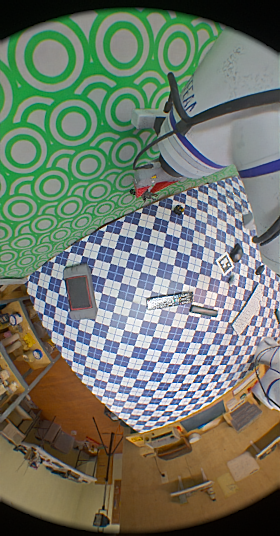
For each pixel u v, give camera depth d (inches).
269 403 6.94
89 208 13.59
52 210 10.14
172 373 17.73
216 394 17.09
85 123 4.25
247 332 18.18
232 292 18.77
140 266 19.00
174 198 19.86
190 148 3.07
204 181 18.90
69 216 12.53
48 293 18.62
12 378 18.26
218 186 20.29
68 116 3.42
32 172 5.48
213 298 18.70
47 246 15.01
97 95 2.75
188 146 3.03
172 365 17.86
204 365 17.79
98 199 12.86
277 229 2.21
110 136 5.81
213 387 17.29
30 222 9.67
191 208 19.76
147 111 3.73
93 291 18.07
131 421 16.63
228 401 22.02
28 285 18.68
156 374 17.73
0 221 6.85
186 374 17.68
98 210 15.05
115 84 2.34
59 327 18.25
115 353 18.03
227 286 18.84
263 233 2.94
